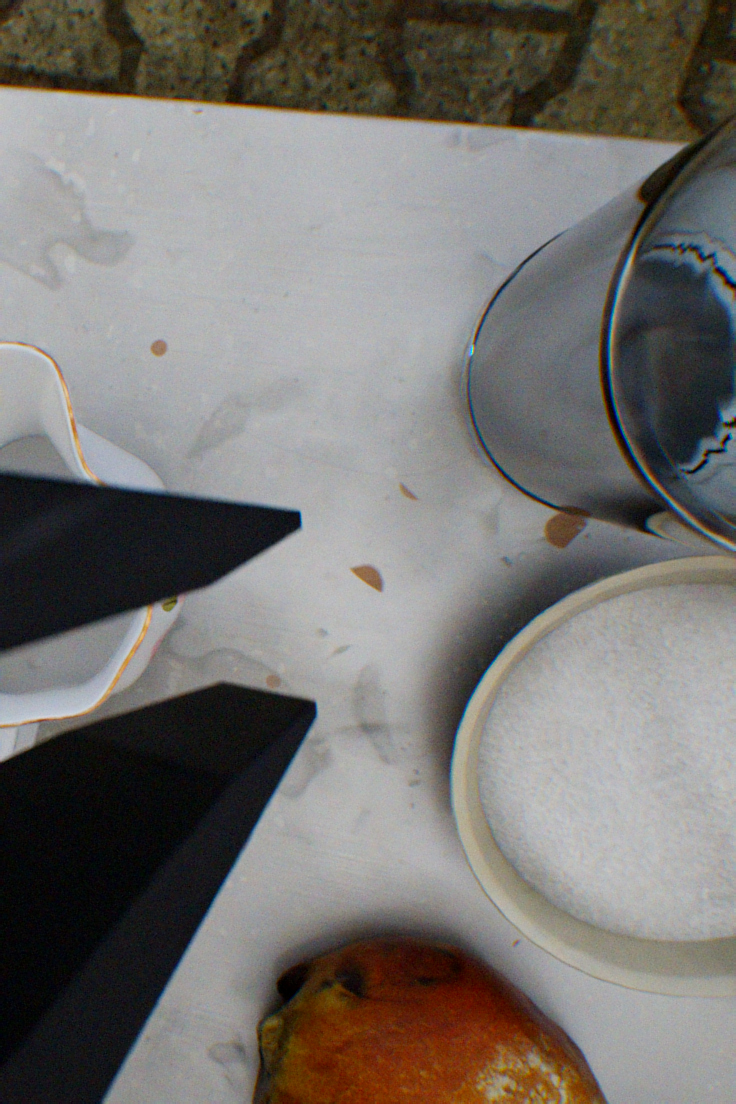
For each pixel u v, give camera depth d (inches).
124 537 2.49
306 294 11.61
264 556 12.30
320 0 40.05
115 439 12.46
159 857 2.78
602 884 11.27
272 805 12.89
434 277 11.26
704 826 11.03
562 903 11.51
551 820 11.29
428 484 11.70
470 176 10.99
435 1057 11.04
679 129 38.06
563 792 11.24
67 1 42.29
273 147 11.40
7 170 12.14
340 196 11.33
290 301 11.67
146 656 11.01
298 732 3.34
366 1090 11.14
